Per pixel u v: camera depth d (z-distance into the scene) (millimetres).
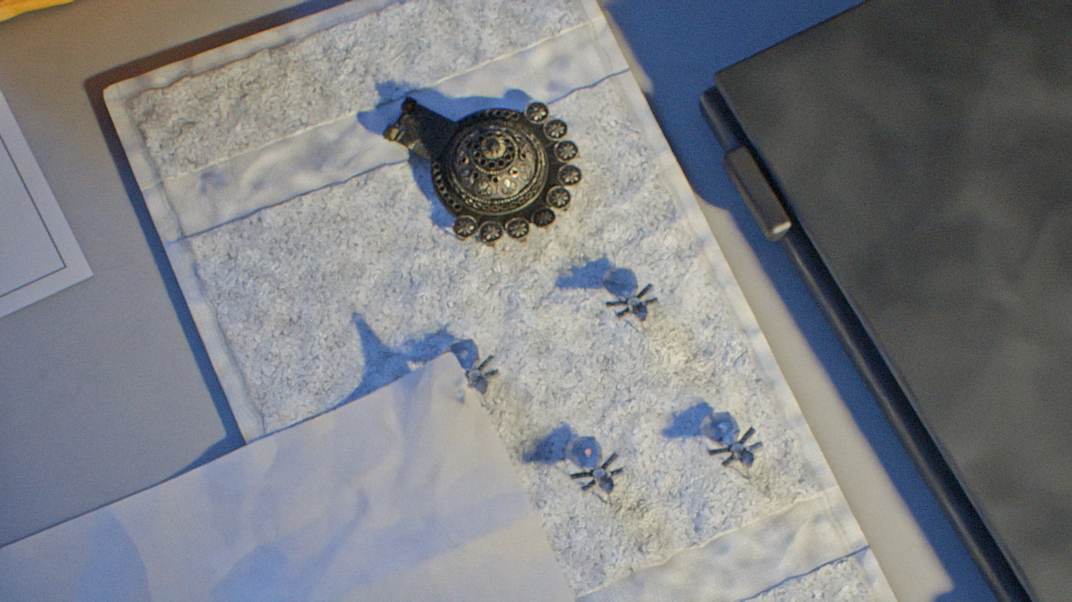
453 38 815
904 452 767
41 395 774
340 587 746
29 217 795
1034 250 764
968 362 751
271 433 766
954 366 750
